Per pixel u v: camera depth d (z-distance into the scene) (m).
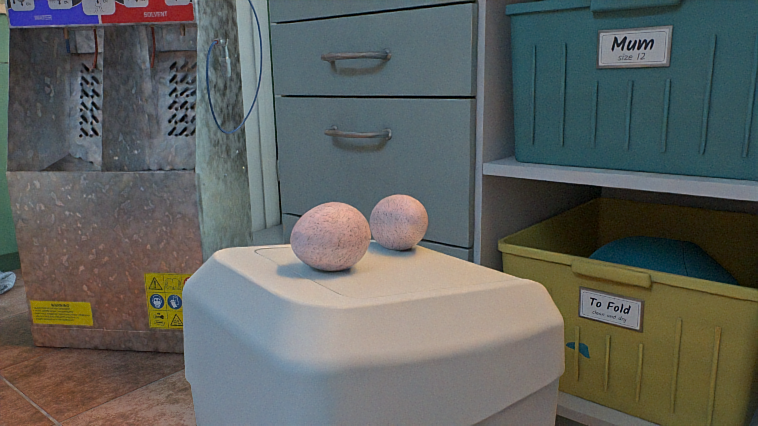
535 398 0.528
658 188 0.771
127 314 1.380
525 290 0.524
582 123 0.850
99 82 1.591
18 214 1.362
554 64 0.855
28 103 1.408
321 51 1.083
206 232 1.336
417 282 0.497
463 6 0.880
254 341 0.421
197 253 1.317
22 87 1.389
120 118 1.388
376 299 0.436
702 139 0.753
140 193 1.305
